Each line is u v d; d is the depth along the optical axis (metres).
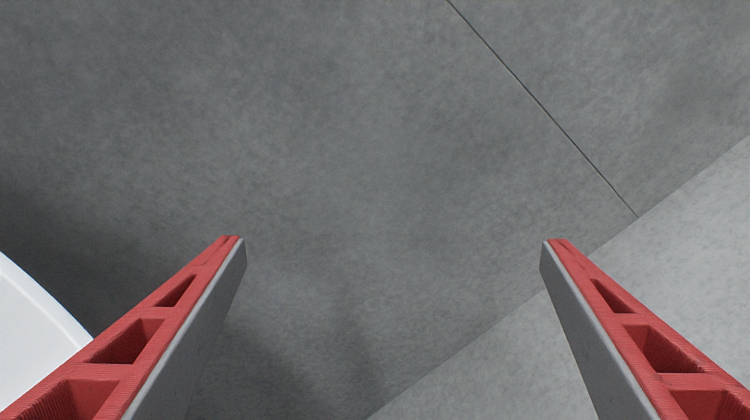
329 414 0.325
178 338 0.079
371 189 0.242
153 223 0.238
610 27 0.213
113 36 0.193
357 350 0.297
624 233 0.270
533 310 0.284
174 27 0.194
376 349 0.299
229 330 0.278
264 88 0.211
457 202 0.251
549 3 0.205
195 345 0.085
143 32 0.194
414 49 0.209
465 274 0.276
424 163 0.238
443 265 0.271
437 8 0.202
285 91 0.212
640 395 0.067
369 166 0.235
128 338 0.081
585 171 0.250
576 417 0.233
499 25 0.208
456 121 0.228
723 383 0.068
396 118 0.224
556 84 0.224
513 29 0.209
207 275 0.097
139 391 0.068
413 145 0.232
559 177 0.250
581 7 0.208
